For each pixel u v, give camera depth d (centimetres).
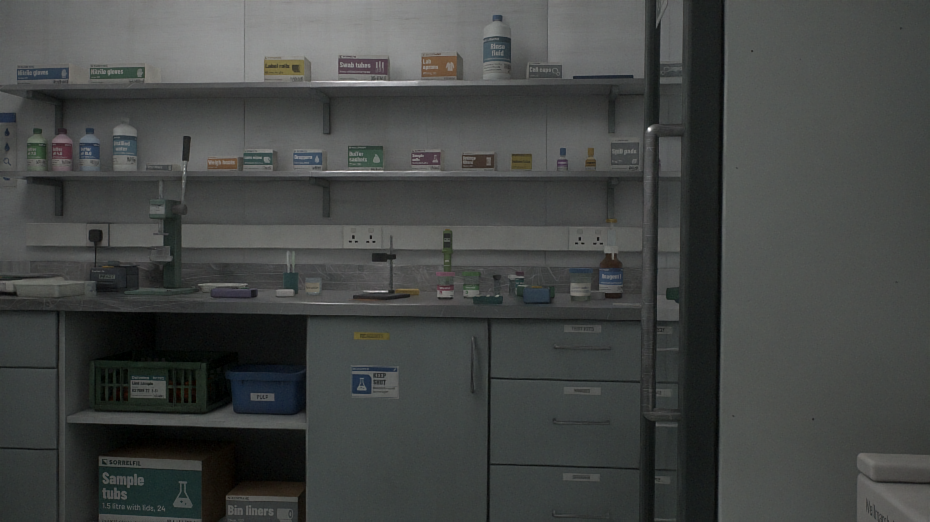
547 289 273.5
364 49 336.7
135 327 328.6
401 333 268.4
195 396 291.9
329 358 270.8
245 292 287.5
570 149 329.8
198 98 342.7
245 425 276.9
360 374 269.9
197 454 295.3
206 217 344.0
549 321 264.0
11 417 281.3
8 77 350.9
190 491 287.9
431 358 267.7
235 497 289.6
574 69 329.1
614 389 262.5
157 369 288.6
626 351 261.9
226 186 343.0
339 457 271.0
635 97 327.1
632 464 262.4
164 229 315.6
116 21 346.1
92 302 275.8
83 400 292.7
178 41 343.8
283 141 340.4
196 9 342.8
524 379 266.1
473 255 334.1
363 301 277.5
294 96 336.1
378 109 336.6
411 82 311.5
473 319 266.2
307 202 340.0
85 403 293.9
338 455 271.1
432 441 268.1
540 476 265.1
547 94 326.9
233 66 341.8
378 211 337.3
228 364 315.1
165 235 315.6
